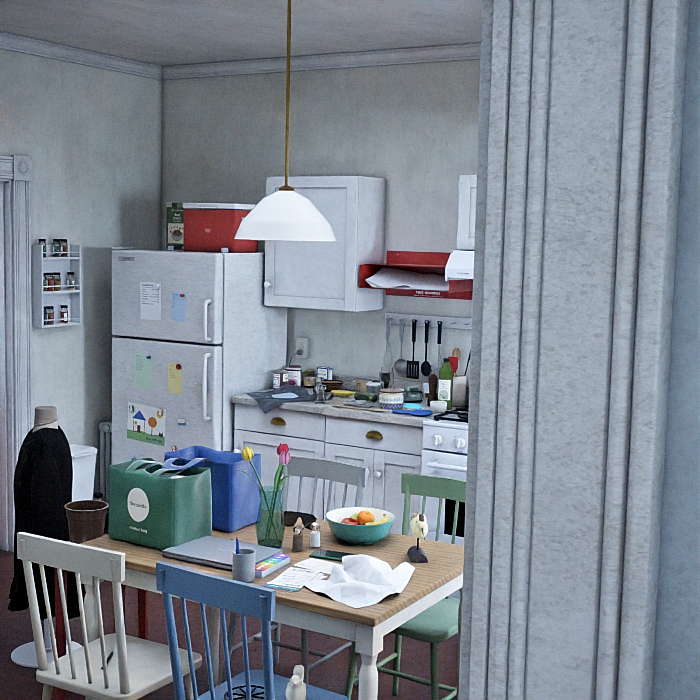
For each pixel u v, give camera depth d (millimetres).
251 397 5972
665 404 657
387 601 3217
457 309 5933
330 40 5730
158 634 4927
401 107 6009
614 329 656
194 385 5975
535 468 692
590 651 683
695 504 658
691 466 657
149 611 5219
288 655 4719
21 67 5889
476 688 724
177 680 3114
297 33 5547
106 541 3763
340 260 5924
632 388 656
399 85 6004
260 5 4872
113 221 6583
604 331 662
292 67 6330
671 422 661
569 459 681
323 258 5979
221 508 3913
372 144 6121
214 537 3760
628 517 660
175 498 3628
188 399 6005
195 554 3559
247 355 6135
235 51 6157
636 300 651
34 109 5989
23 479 4469
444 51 5811
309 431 5783
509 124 679
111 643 3631
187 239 6180
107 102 6465
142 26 5451
